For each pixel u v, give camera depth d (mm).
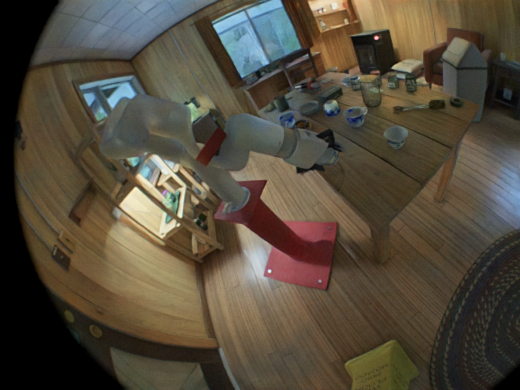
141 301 474
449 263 698
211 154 352
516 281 333
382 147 577
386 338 544
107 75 959
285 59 1910
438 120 560
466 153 1142
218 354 598
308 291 914
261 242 1309
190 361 381
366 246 1013
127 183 762
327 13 2742
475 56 885
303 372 490
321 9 2640
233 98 2835
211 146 355
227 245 1387
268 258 1169
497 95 1206
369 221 411
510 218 617
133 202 942
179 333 523
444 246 785
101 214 557
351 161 585
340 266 977
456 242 760
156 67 1901
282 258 1137
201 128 2451
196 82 2387
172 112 295
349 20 3051
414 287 703
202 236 1191
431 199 1043
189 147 328
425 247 843
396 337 526
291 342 669
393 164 508
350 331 646
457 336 352
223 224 1599
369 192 472
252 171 2087
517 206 623
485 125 1216
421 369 300
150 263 767
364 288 819
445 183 860
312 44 2942
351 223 1176
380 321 636
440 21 1645
